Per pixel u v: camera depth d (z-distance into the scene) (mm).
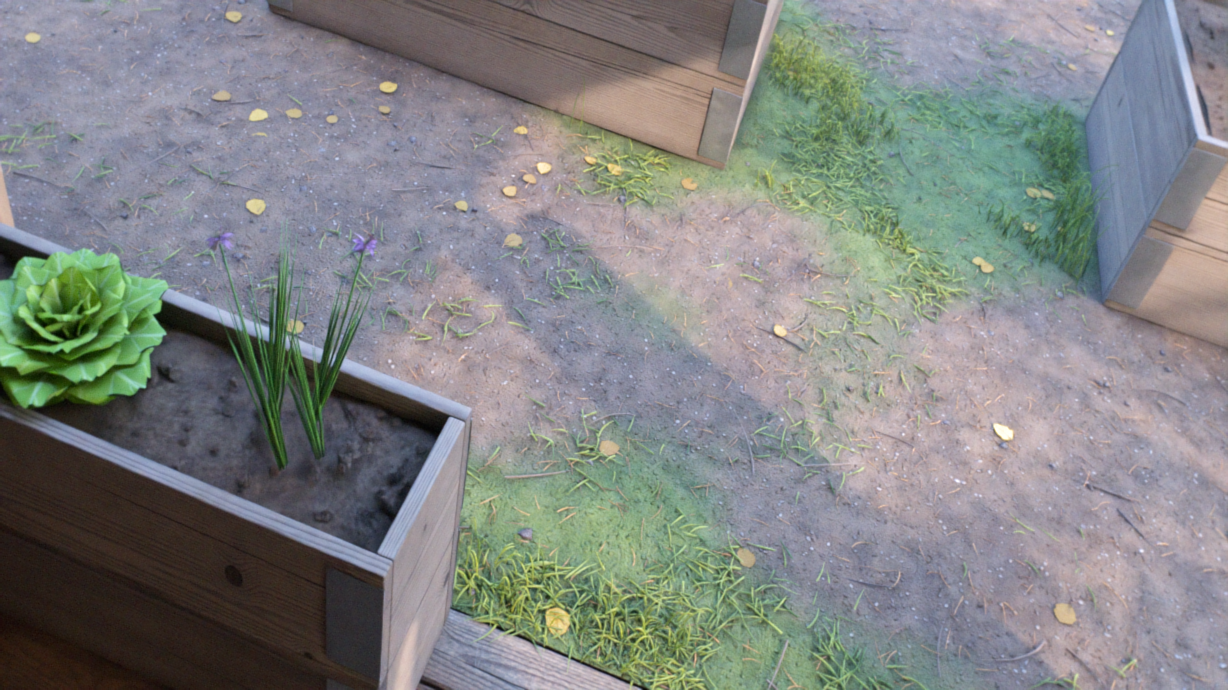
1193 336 2411
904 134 2812
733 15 2326
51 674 1449
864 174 2638
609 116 2565
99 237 2044
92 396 1236
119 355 1267
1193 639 1821
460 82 2624
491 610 1597
